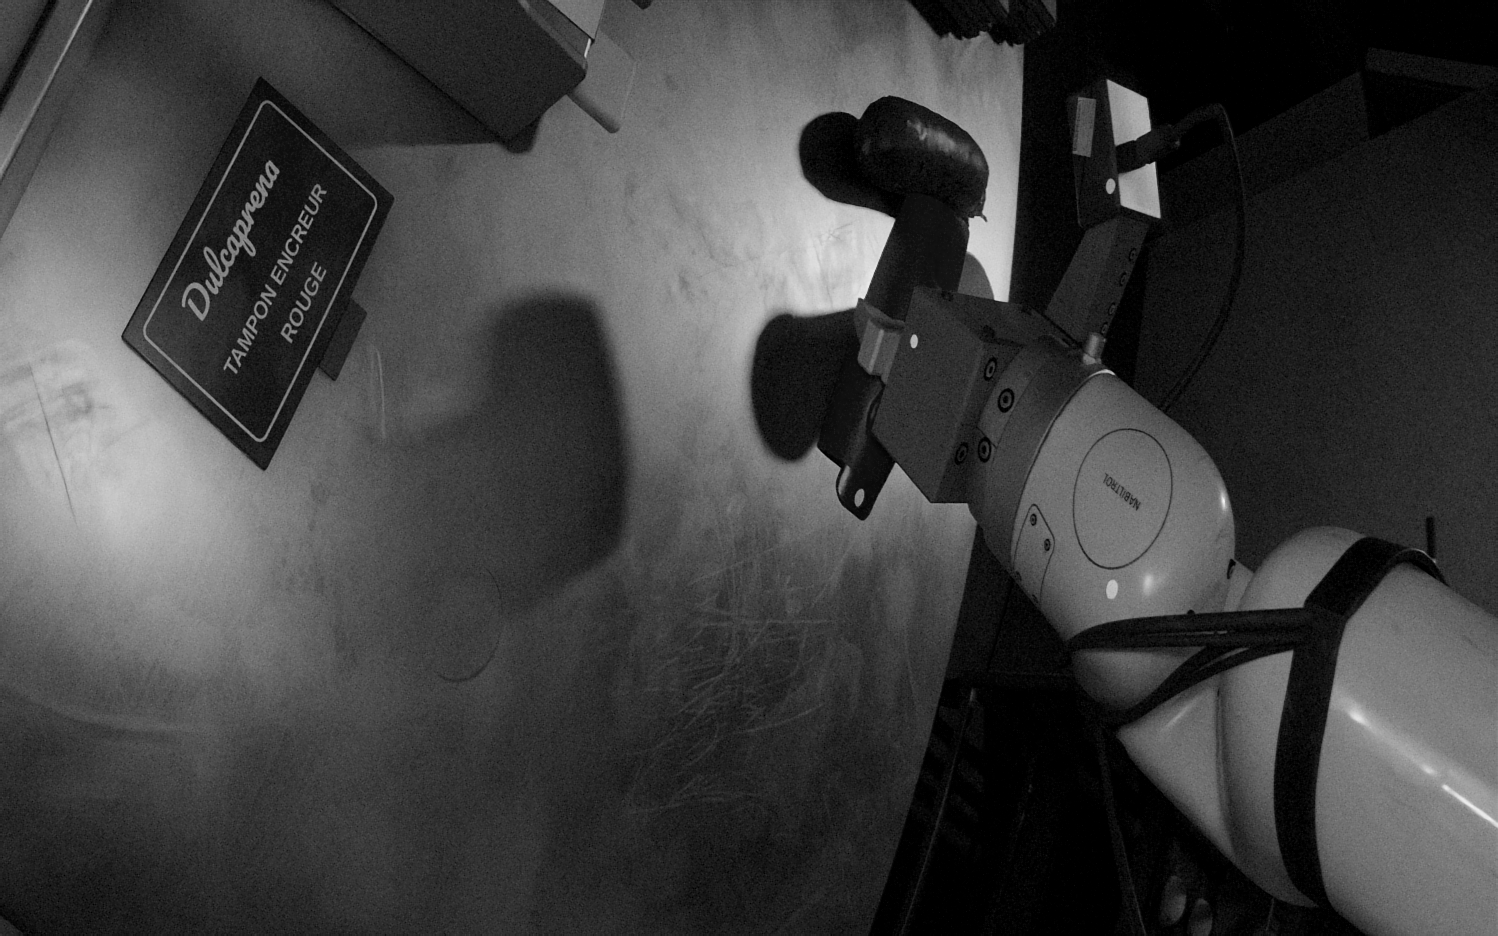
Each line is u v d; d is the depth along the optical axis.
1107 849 0.646
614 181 0.449
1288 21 1.022
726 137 0.456
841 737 0.367
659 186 0.448
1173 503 0.133
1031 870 0.876
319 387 0.422
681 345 0.427
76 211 0.442
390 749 0.380
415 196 0.446
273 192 0.429
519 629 0.393
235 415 0.403
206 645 0.393
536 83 0.398
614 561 0.399
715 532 0.401
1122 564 0.146
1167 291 0.983
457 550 0.403
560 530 0.404
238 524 0.406
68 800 0.374
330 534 0.405
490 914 0.357
